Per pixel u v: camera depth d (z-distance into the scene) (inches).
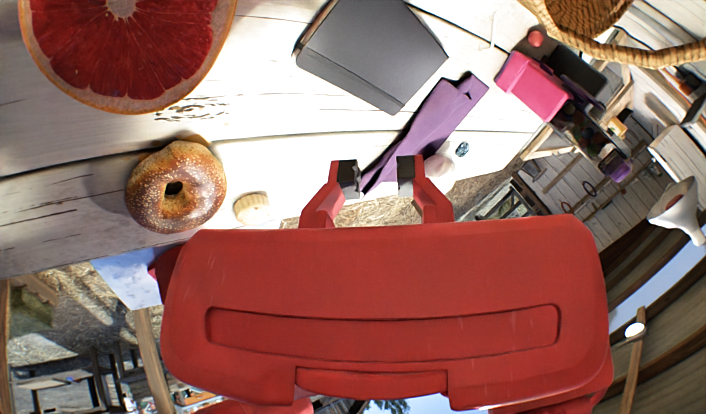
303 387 2.79
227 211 10.82
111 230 7.29
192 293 3.76
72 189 5.17
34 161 3.69
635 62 4.92
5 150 2.75
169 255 14.98
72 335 49.28
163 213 7.47
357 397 2.47
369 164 14.23
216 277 3.94
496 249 3.85
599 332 2.89
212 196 8.29
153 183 6.45
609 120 56.01
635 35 22.83
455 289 3.59
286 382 2.95
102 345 65.23
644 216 115.60
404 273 3.80
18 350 31.40
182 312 3.47
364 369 3.08
